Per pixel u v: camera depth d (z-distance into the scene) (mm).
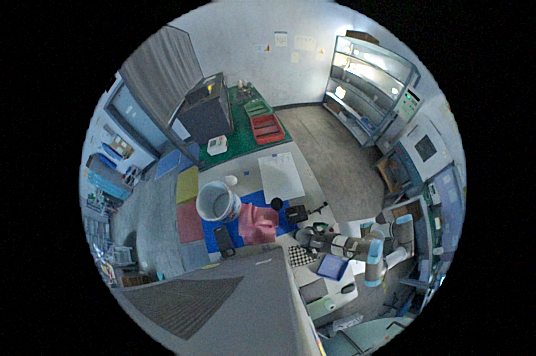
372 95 1051
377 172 1424
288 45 798
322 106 2109
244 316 63
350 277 379
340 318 618
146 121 1013
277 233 506
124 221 1205
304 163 645
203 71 863
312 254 330
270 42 723
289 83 1532
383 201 1230
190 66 501
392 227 260
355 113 1436
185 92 512
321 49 837
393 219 1096
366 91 1114
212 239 500
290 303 77
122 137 678
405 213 865
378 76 671
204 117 559
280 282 137
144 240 1095
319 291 215
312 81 1535
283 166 638
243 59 924
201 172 661
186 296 93
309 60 1086
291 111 2042
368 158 1536
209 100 473
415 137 486
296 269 434
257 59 982
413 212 735
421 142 523
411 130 494
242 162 668
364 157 1544
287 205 556
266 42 715
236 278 189
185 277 203
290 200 565
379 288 695
